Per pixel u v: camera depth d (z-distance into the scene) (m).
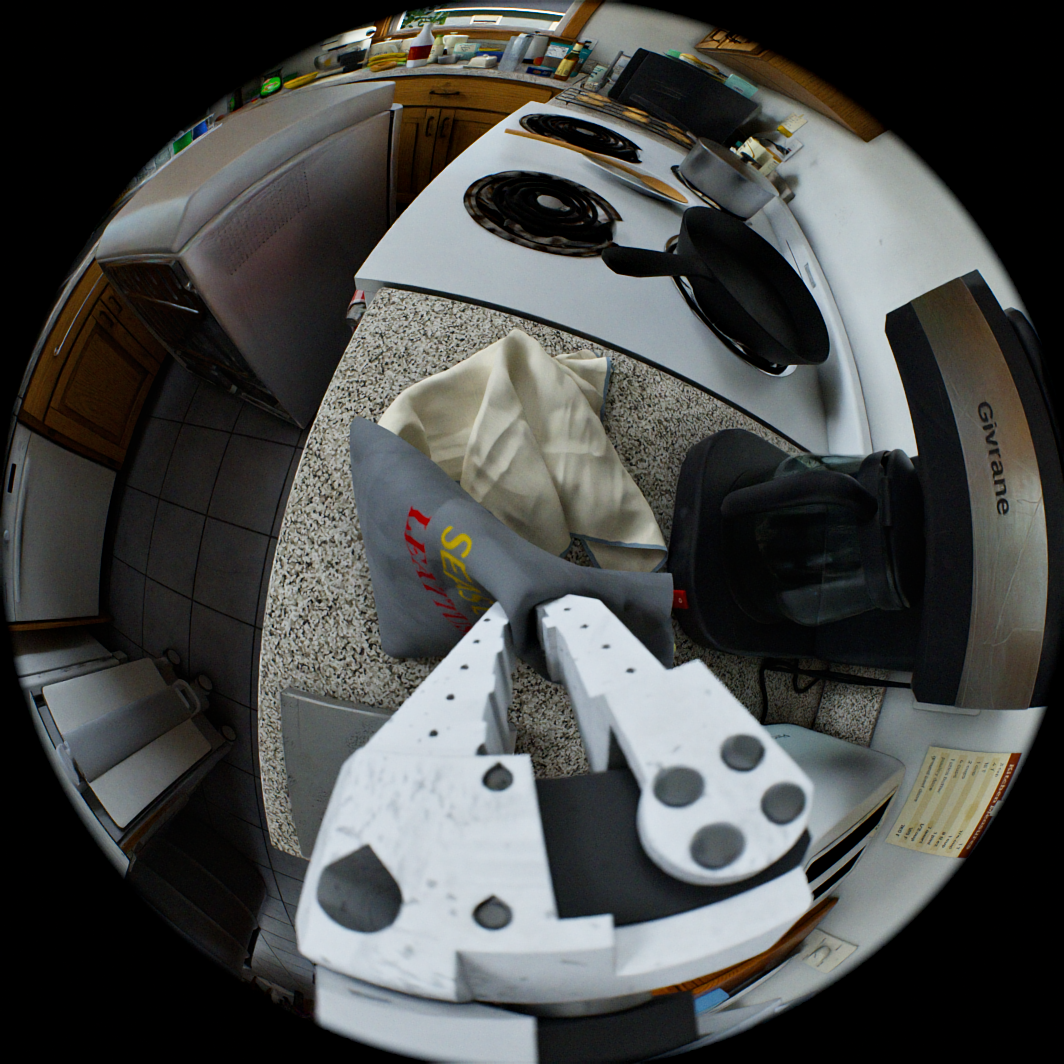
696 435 0.322
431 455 0.251
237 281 0.389
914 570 0.133
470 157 0.299
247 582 0.952
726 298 0.295
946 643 0.070
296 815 0.183
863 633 0.233
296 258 0.506
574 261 0.311
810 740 0.238
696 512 0.265
